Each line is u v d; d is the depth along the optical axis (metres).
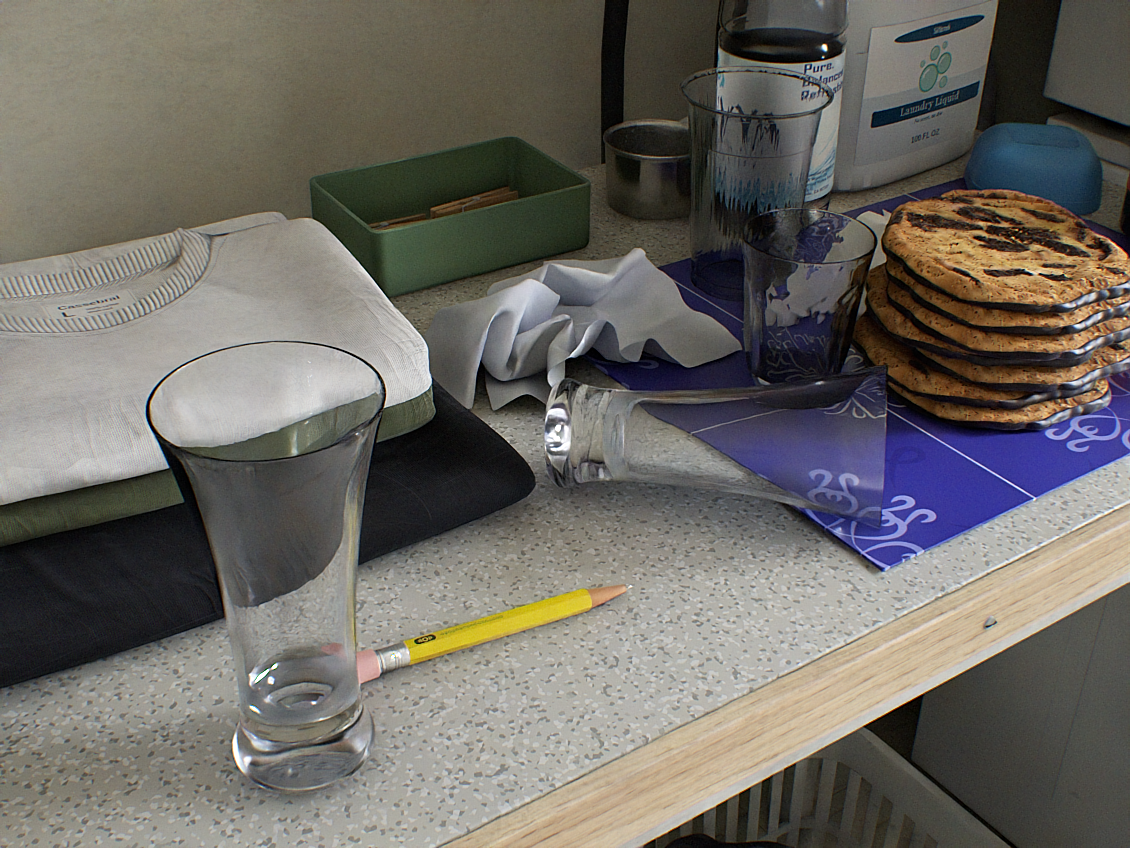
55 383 0.705
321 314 0.765
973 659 0.770
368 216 1.029
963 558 0.710
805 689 0.629
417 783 0.576
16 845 0.545
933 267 0.791
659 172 1.036
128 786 0.572
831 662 0.642
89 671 0.630
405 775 0.579
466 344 0.816
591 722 0.607
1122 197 1.112
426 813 0.562
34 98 0.949
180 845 0.547
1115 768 1.519
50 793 0.568
